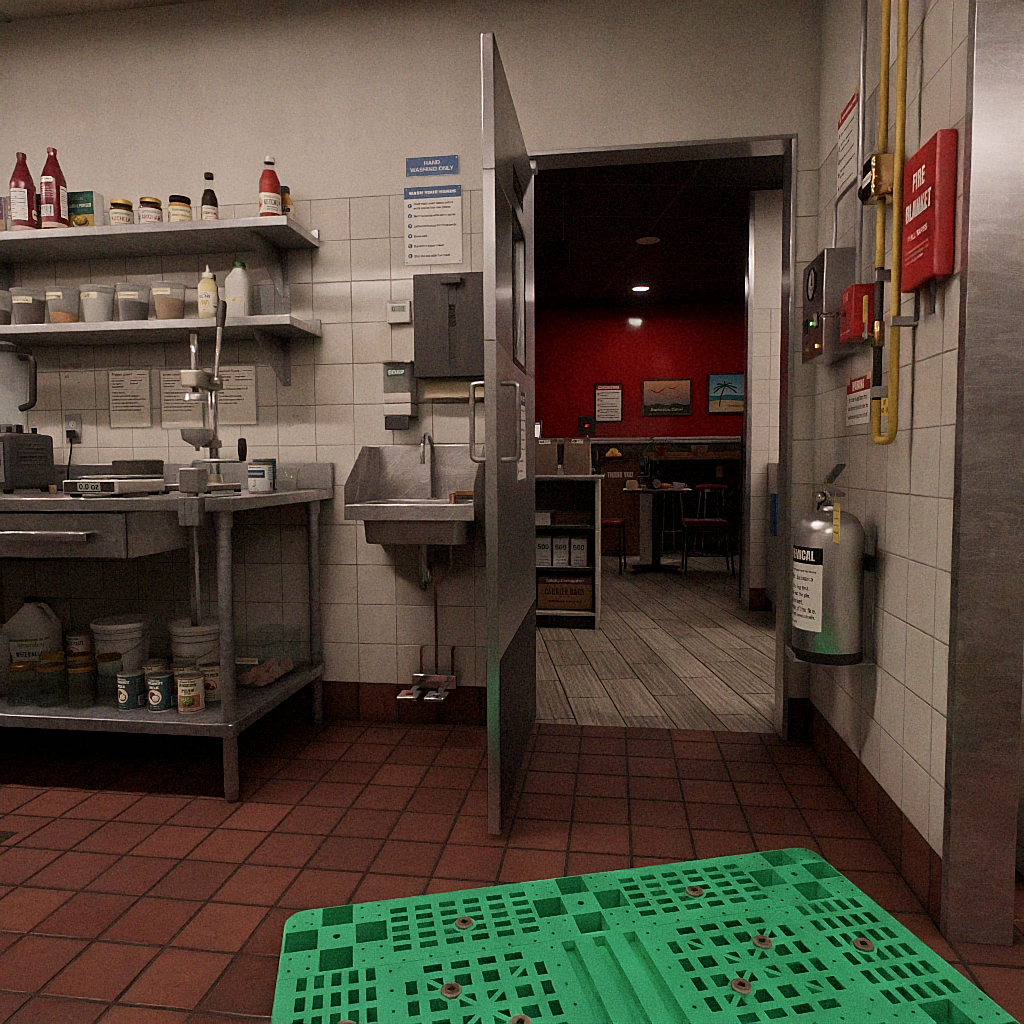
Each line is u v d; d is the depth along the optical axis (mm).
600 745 2590
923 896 1645
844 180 2210
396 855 1872
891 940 1296
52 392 2950
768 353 4786
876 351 1802
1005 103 1411
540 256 4649
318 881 1758
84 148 2865
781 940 1299
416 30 2658
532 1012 1158
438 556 2758
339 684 2858
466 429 2725
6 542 2184
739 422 8110
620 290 7459
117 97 2833
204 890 1724
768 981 1196
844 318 2022
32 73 2876
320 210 2749
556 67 2598
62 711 2265
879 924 1341
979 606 1474
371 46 2684
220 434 2861
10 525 2179
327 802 2168
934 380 1594
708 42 2522
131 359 2893
